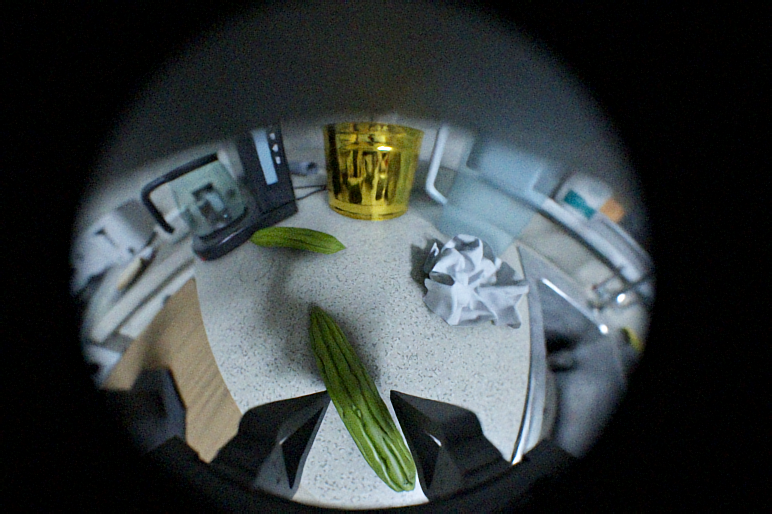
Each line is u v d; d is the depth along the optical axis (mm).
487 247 183
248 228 216
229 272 182
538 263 221
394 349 129
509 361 106
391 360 122
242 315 141
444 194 372
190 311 171
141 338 102
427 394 98
